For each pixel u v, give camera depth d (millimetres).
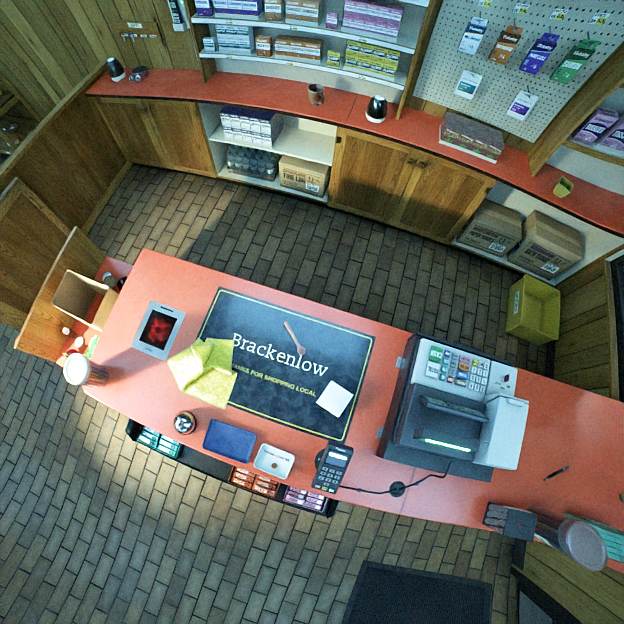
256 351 1147
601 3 942
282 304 1209
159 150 2270
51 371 1994
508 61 1179
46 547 1578
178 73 1792
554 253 1872
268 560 1625
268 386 1106
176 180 2561
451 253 2340
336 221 2416
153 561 1586
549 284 2147
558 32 1024
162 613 1478
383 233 2386
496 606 1497
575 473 971
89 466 1781
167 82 1756
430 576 1565
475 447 694
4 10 1715
